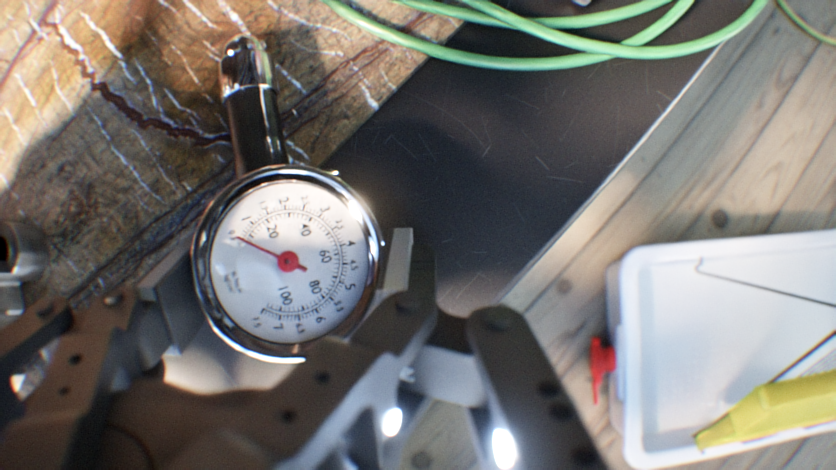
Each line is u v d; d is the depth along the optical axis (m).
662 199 0.867
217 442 0.055
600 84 0.153
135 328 0.095
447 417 0.862
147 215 0.157
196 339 0.155
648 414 0.743
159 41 0.163
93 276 0.157
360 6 0.158
